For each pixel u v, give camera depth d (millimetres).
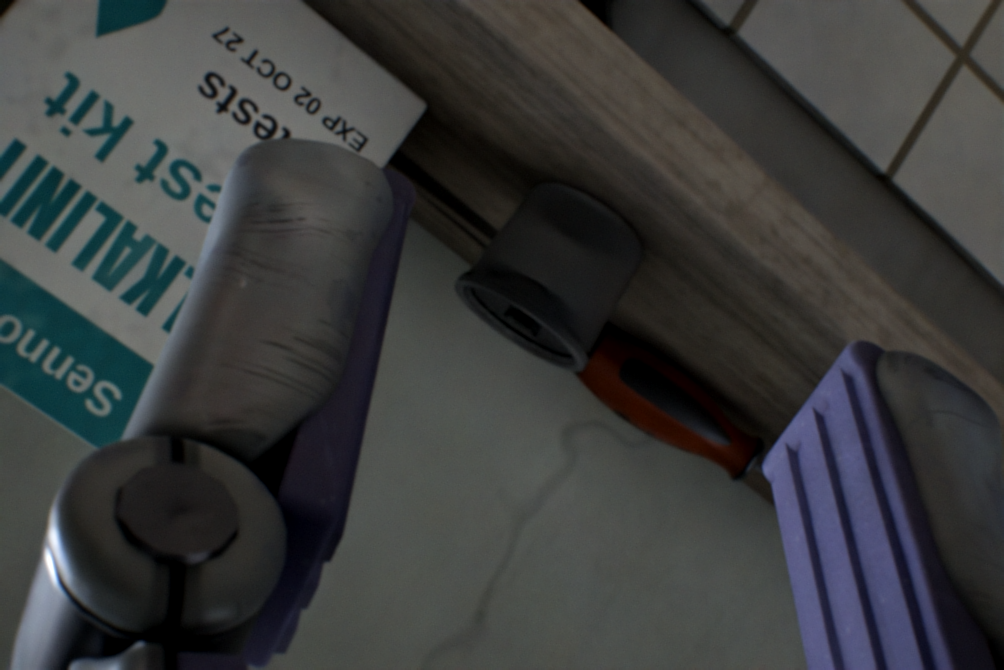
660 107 348
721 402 498
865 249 617
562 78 338
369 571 530
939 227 623
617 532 571
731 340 429
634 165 352
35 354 362
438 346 540
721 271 381
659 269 411
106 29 369
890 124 609
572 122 351
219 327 82
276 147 98
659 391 479
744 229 358
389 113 398
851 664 96
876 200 619
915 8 614
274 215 92
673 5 578
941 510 96
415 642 537
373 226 95
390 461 533
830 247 368
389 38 376
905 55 612
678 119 350
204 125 378
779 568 601
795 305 371
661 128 348
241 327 83
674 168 350
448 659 543
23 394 361
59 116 365
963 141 625
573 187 393
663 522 579
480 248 509
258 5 384
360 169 98
